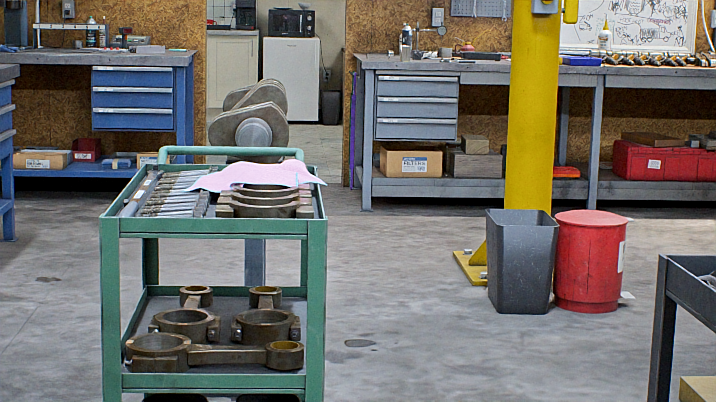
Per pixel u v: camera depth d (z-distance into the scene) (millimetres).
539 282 4578
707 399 3439
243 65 10977
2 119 5403
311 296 2238
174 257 5444
